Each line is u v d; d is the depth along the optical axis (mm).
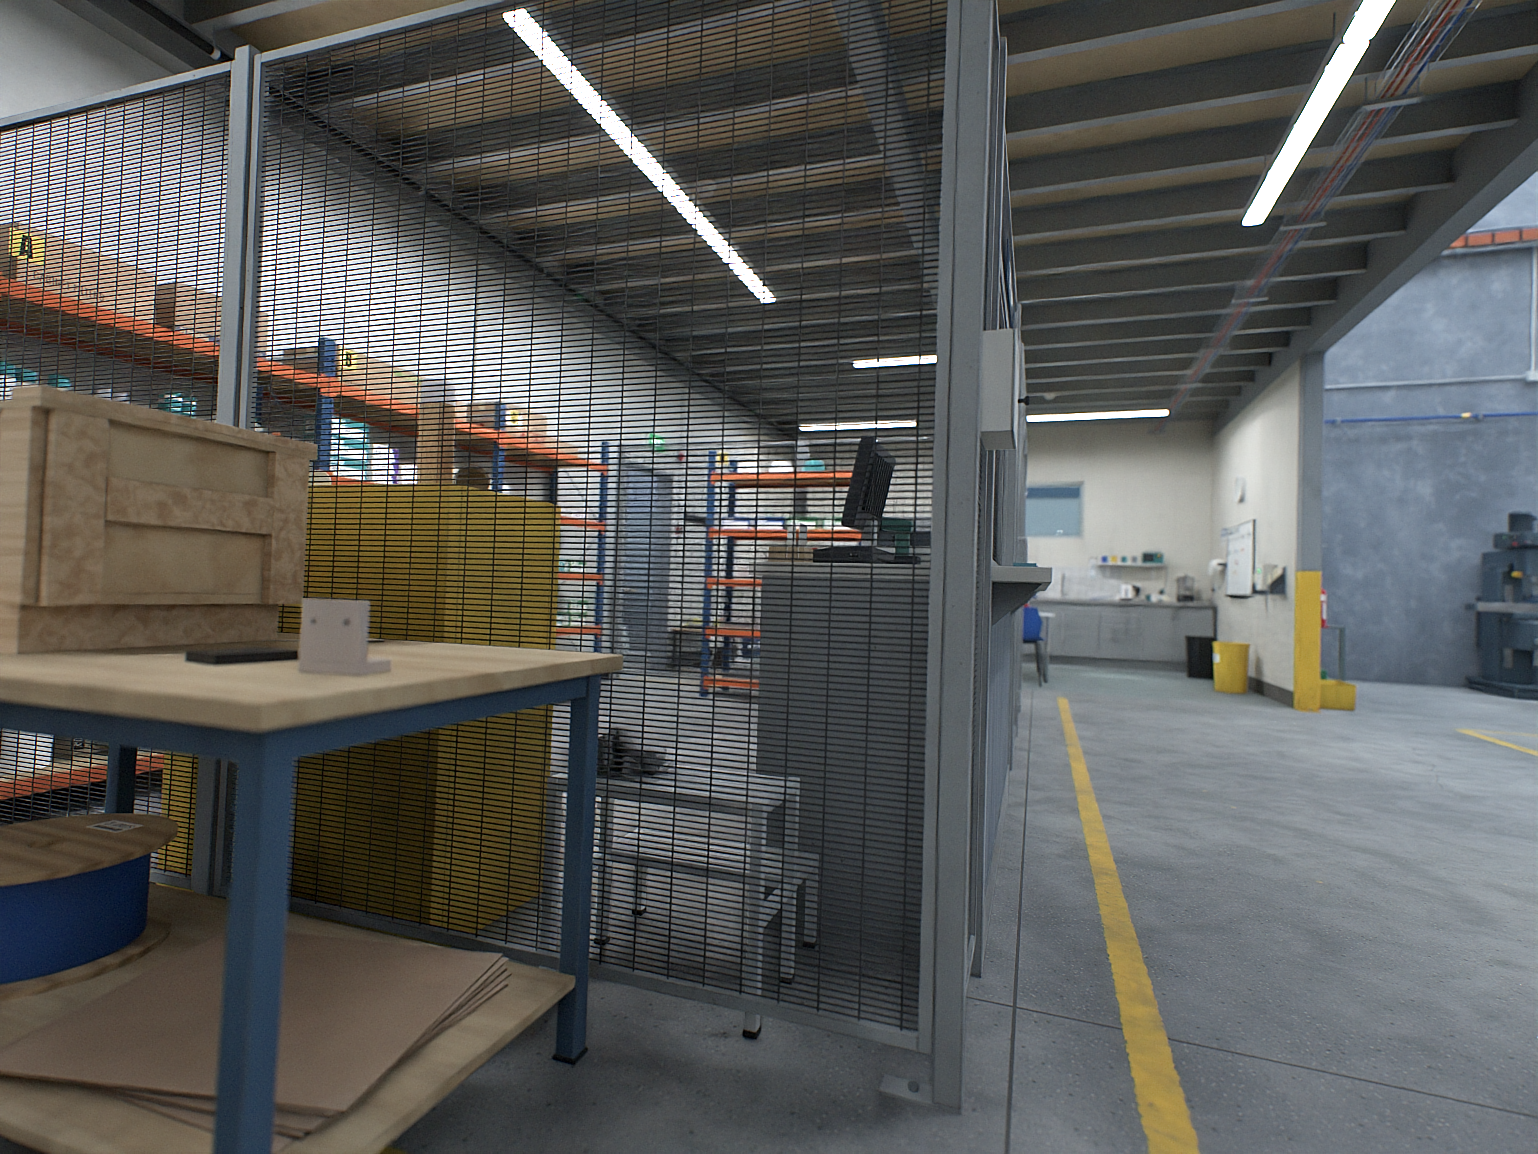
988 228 1794
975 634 1798
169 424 1323
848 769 1967
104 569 1255
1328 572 9892
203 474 1397
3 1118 1026
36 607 1207
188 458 1372
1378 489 9752
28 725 975
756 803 1488
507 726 2036
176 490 1336
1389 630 9664
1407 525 9642
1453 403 9538
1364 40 2994
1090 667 10303
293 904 1846
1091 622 10261
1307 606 6738
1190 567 10402
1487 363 9445
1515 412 9341
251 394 1968
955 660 1351
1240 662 7918
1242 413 8863
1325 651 9873
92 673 988
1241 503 8797
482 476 2221
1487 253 9486
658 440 7922
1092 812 3236
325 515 1943
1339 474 9891
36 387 1161
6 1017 1252
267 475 1510
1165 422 9883
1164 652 9965
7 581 1167
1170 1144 1272
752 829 1489
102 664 1085
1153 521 10568
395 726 1015
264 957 847
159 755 3042
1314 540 6739
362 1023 1209
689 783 1680
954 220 1392
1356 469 9834
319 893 1905
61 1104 1053
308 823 1925
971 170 1372
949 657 1355
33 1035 1163
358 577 1834
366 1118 1037
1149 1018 1650
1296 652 6825
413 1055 1174
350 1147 984
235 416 1958
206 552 1405
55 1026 1187
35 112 2269
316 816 1917
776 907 1627
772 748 2035
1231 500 9259
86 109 2214
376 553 1885
